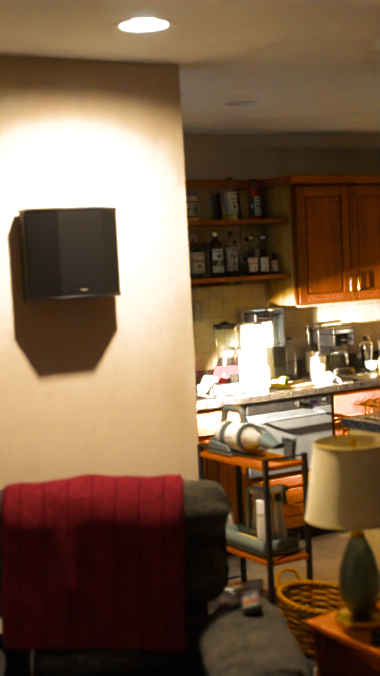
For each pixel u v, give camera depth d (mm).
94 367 4066
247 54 4065
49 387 3975
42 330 3952
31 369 3936
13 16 3255
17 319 3901
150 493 3236
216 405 5975
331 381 6437
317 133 6899
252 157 6798
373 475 3077
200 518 3216
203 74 4456
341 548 6217
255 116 5891
